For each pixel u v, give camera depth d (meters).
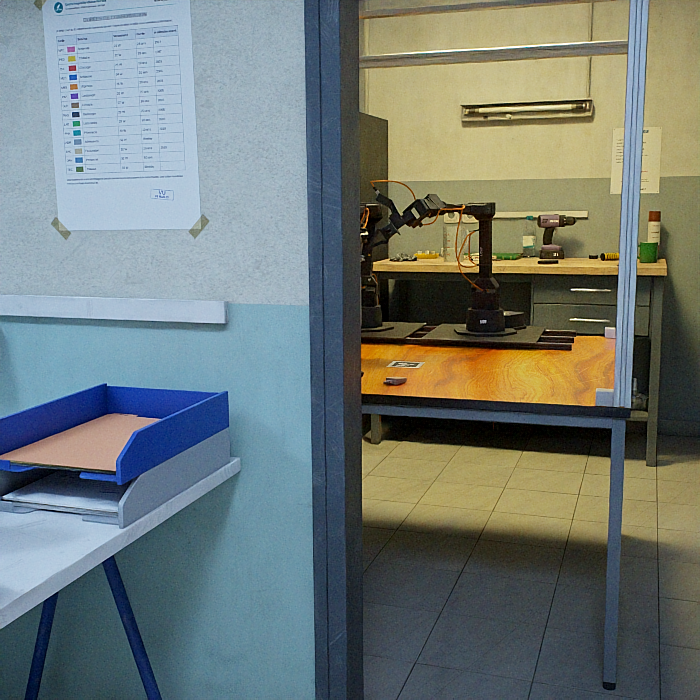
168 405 1.618
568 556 3.045
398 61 3.186
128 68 1.588
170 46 1.556
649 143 4.398
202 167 1.574
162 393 1.618
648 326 3.965
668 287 4.476
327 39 1.455
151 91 1.581
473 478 3.903
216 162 1.564
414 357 2.784
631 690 2.217
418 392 2.276
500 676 2.289
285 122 1.512
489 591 2.778
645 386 4.585
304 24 1.465
